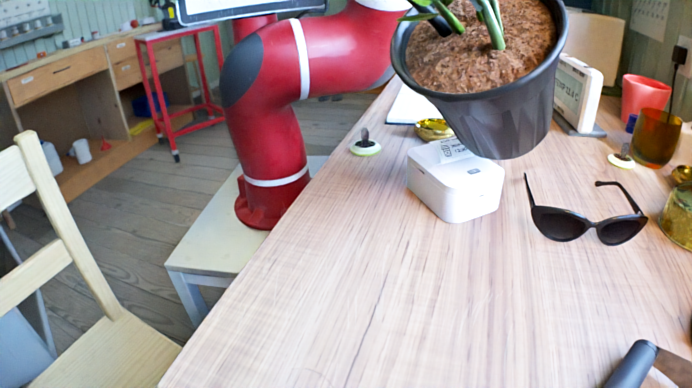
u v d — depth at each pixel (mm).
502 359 250
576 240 359
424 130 565
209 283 639
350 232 398
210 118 2748
